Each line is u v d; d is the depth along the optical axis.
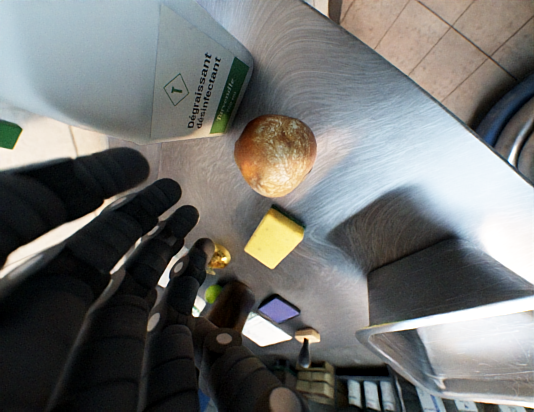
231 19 0.153
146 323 0.068
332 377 2.217
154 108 0.101
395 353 0.178
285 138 0.145
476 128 0.625
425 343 0.203
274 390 0.059
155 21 0.072
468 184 0.144
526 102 0.494
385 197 0.180
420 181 0.159
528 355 0.136
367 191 0.185
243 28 0.154
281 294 0.354
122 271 0.076
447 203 0.158
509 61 0.539
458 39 0.564
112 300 0.063
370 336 0.171
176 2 0.075
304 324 0.382
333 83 0.149
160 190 0.088
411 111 0.136
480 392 0.146
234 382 0.065
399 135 0.148
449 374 0.170
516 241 0.148
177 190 0.095
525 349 0.140
